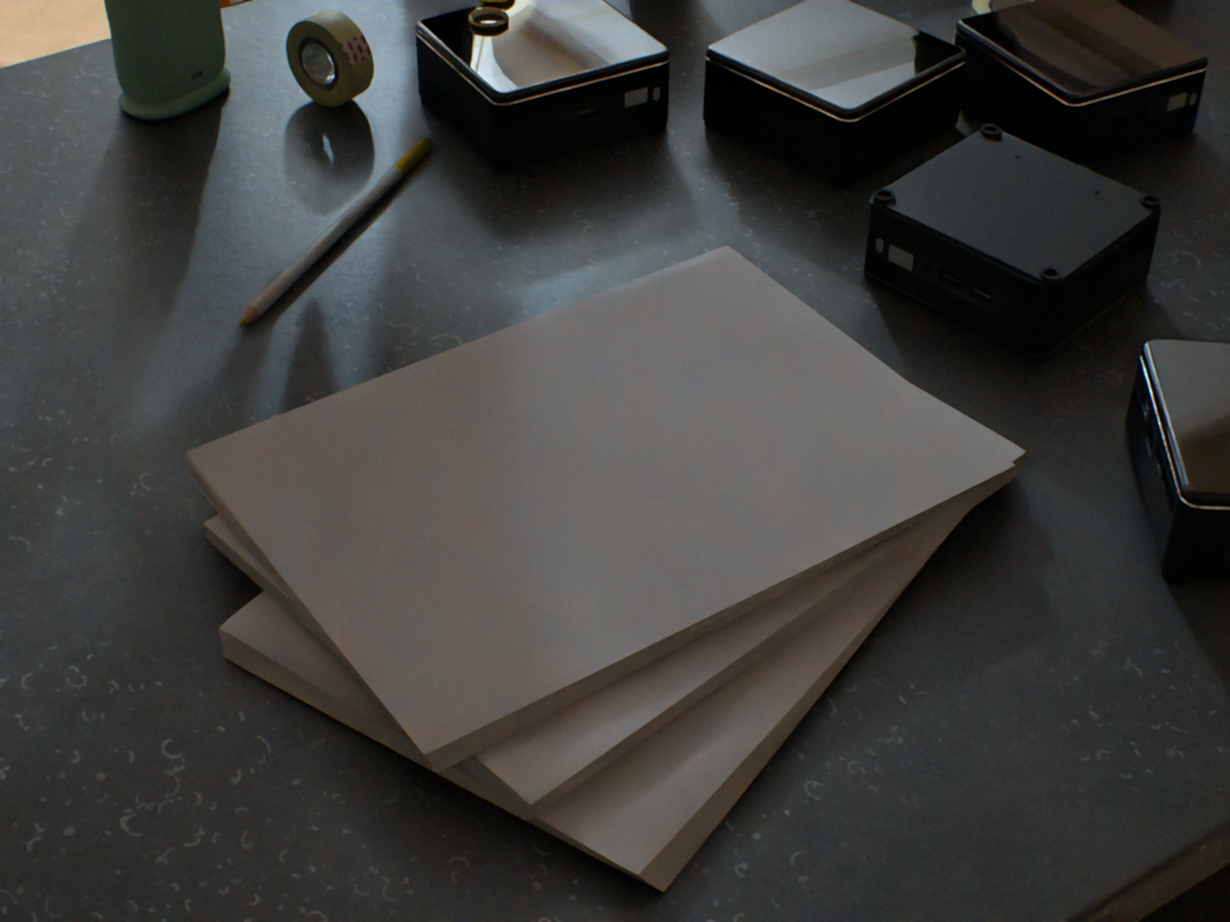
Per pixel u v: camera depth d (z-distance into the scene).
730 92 1.057
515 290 0.951
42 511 0.810
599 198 1.022
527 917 0.652
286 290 0.943
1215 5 1.248
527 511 0.776
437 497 0.781
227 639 0.742
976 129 1.096
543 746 0.688
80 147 1.056
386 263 0.968
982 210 0.931
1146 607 0.783
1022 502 0.834
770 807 0.694
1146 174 1.063
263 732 0.715
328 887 0.659
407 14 1.194
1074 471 0.852
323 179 1.032
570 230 0.996
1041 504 0.833
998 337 0.921
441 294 0.947
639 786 0.686
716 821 0.686
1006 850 0.681
